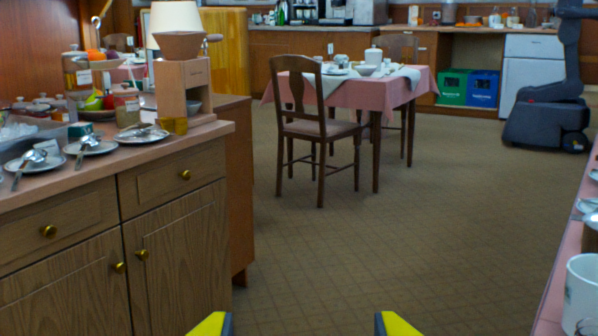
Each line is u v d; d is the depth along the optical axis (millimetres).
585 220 986
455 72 6272
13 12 1881
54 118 1861
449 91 5866
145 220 1666
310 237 3081
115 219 1565
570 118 4429
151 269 1711
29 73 1964
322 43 6347
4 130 1758
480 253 2863
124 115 1854
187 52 1837
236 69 3168
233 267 2462
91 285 1518
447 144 4868
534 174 4047
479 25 5615
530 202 3525
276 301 2454
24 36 1928
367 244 2985
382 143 4943
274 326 2272
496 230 3130
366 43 6072
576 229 1294
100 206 1513
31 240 1341
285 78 3770
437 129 5393
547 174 4042
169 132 1801
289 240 3049
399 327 161
